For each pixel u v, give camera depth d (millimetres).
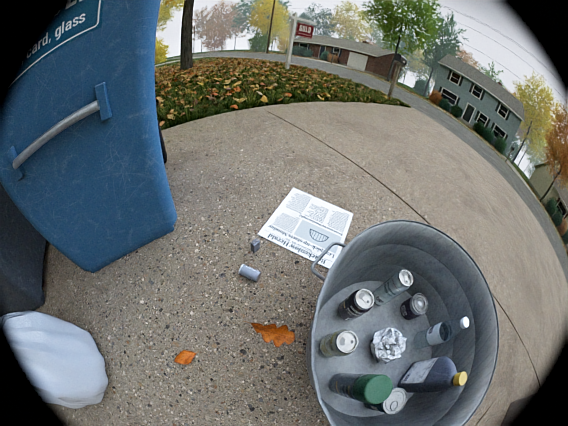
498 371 251
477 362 215
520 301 489
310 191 855
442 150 1810
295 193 828
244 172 889
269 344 435
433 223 840
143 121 309
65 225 267
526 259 763
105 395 181
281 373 383
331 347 357
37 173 142
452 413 134
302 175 927
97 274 437
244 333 446
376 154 1232
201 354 383
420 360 395
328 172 976
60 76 86
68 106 144
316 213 766
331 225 735
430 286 498
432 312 484
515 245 862
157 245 574
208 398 302
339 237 701
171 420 221
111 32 113
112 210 378
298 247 651
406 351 423
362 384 240
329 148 1163
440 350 381
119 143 295
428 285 503
